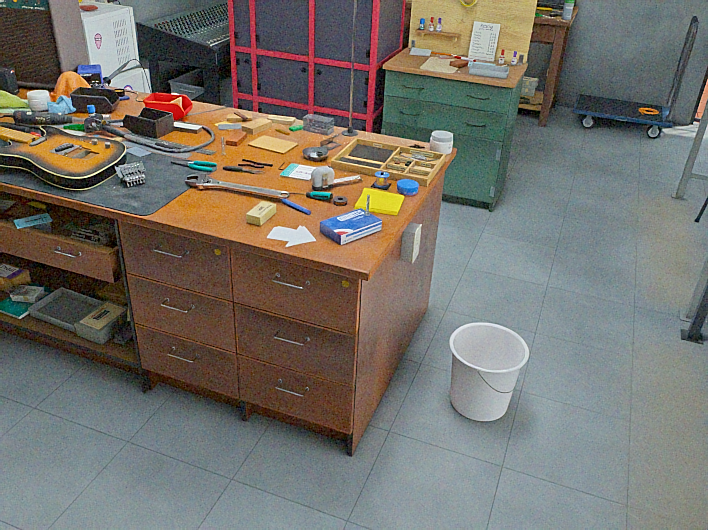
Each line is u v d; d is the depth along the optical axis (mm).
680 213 3917
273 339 2054
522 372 2623
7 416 2302
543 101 5018
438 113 3631
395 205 2126
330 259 1836
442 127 3661
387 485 2121
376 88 3740
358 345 1969
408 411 2410
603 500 2108
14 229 2217
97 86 2849
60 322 2497
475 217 3754
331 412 2118
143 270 2117
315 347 2005
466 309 2976
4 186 2150
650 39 5095
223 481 2106
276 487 2095
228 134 2610
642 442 2330
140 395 2419
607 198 4050
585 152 4692
